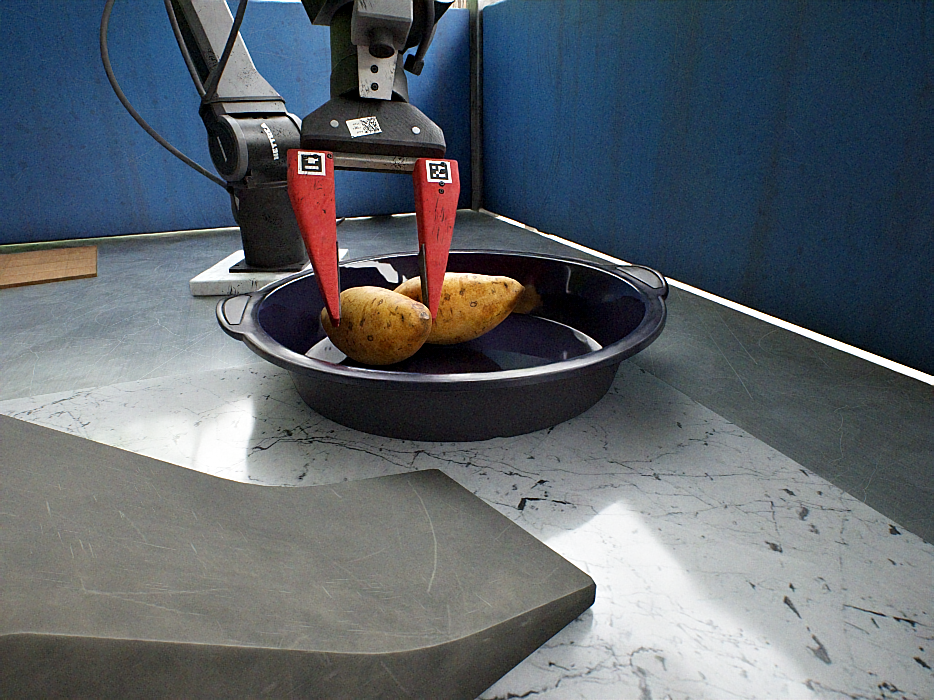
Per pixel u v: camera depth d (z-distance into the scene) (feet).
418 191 1.391
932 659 0.642
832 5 1.341
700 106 1.754
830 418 1.138
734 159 1.666
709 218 1.788
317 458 1.031
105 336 1.620
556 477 0.967
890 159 1.274
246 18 2.730
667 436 1.081
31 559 0.357
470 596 0.617
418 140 1.390
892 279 1.309
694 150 1.803
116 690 0.341
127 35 2.594
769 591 0.735
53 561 0.366
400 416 1.043
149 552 0.439
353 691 0.473
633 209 2.123
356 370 0.969
